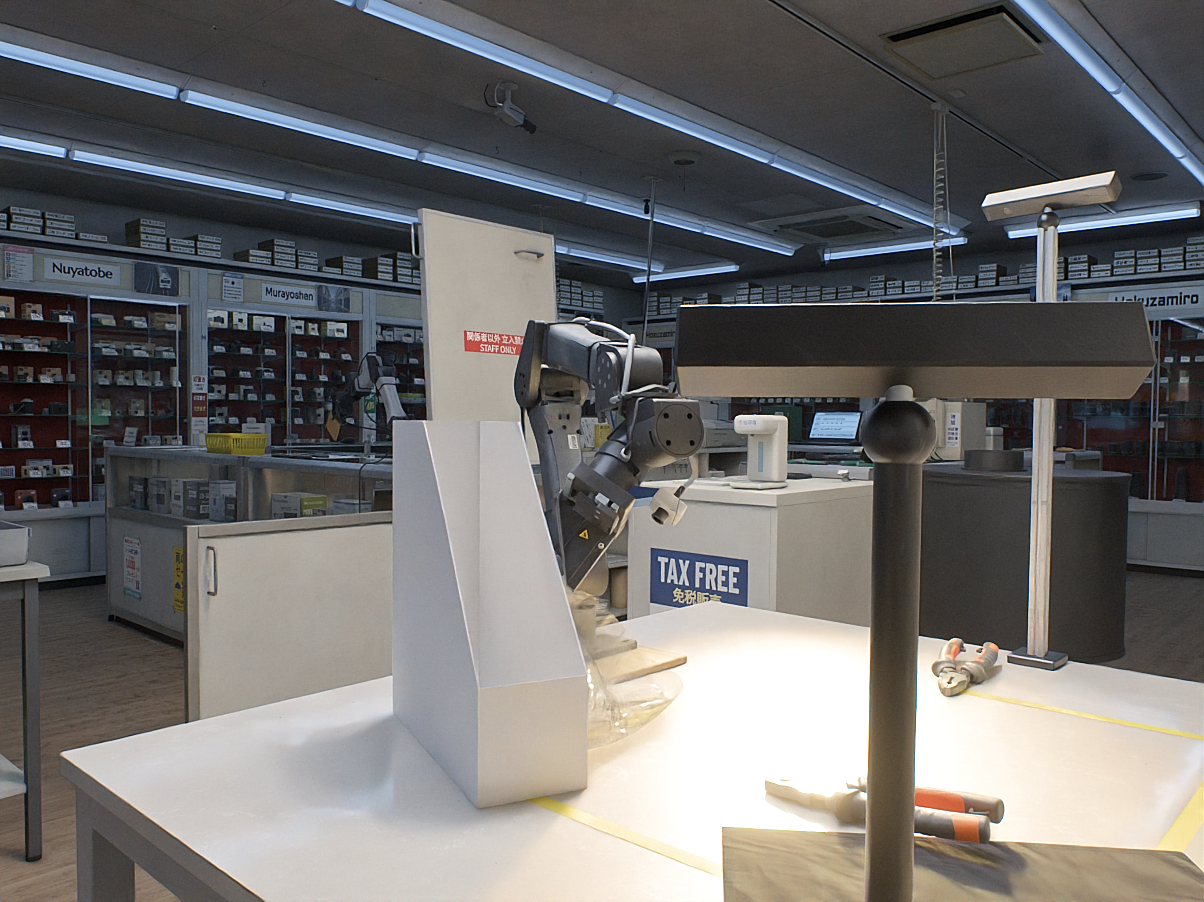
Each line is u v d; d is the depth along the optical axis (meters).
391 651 2.879
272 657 2.602
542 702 0.793
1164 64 3.714
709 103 4.242
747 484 2.260
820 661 1.251
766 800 0.792
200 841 0.705
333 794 0.796
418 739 0.928
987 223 6.750
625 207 6.100
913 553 0.352
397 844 0.704
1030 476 2.609
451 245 3.097
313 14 3.331
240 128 4.666
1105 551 2.620
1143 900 0.626
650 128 4.617
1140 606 5.548
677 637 1.382
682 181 5.644
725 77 3.916
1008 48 3.454
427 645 0.902
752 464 2.331
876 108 4.286
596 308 9.288
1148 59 3.665
